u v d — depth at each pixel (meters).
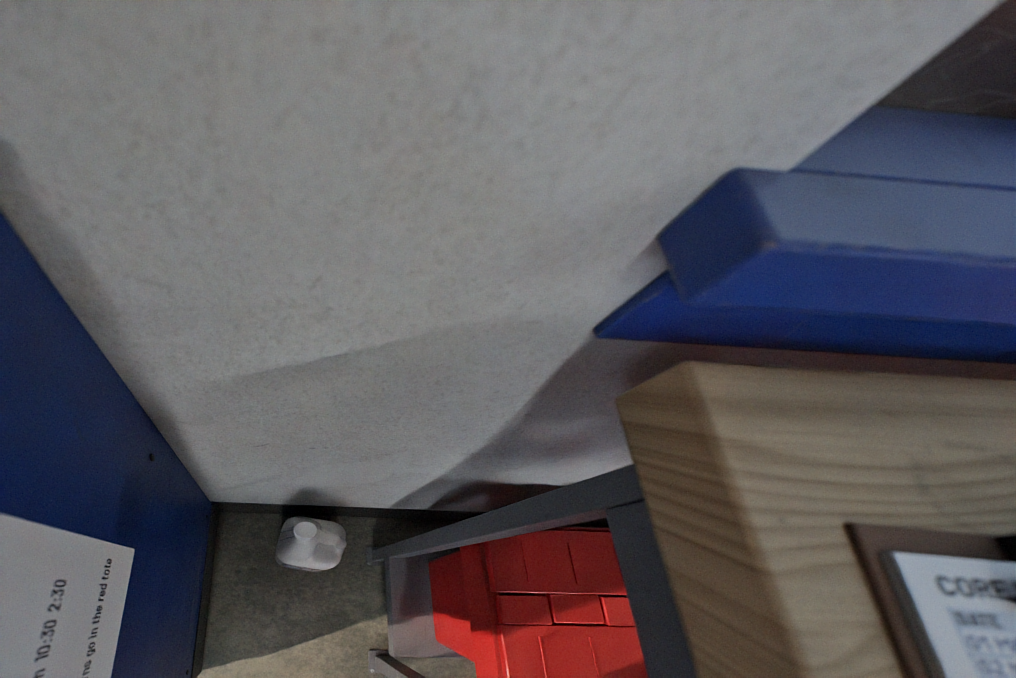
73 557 0.243
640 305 0.206
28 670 0.203
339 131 0.138
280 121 0.136
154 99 0.131
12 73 0.125
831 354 0.256
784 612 0.141
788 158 0.143
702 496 0.170
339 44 0.116
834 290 0.150
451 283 0.205
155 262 0.197
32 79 0.126
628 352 0.260
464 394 0.321
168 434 0.426
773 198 0.138
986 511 0.161
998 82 0.158
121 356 0.281
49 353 0.207
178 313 0.234
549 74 0.121
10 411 0.180
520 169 0.149
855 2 0.105
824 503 0.158
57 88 0.128
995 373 0.272
